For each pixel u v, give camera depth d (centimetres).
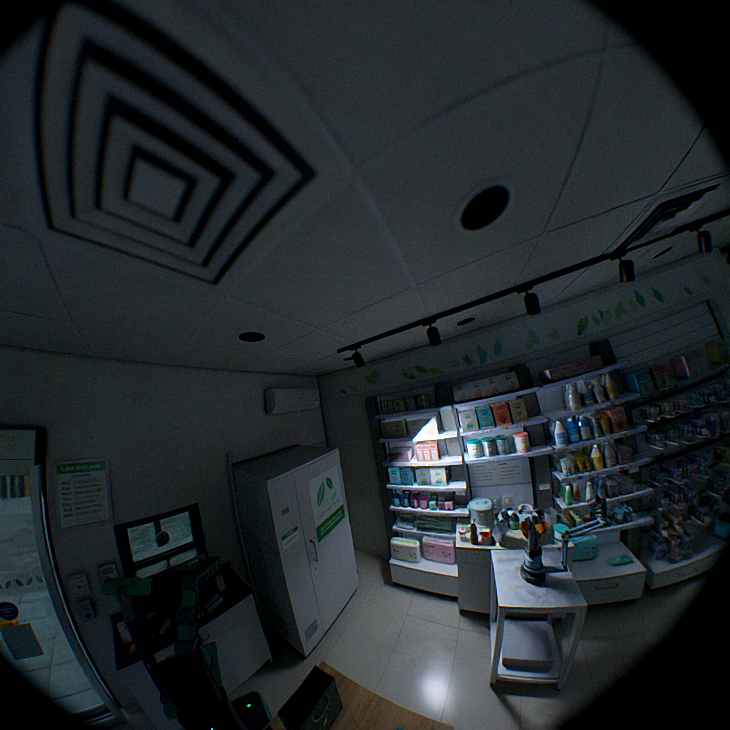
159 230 32.5
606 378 74.3
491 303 107.0
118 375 99.7
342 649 69.4
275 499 110.8
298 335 119.3
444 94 15.8
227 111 16.4
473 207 38.6
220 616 61.1
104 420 84.7
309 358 181.4
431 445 157.6
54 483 48.2
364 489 214.7
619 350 75.3
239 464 153.5
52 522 38.8
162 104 12.2
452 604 88.7
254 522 116.5
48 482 46.1
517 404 117.8
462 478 141.9
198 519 108.2
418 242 53.3
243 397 183.6
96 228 25.8
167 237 36.4
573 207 31.5
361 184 34.0
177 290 56.7
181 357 122.3
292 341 136.3
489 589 73.1
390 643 68.7
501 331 149.6
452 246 55.2
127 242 32.5
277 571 93.8
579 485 80.2
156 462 103.1
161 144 17.4
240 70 11.9
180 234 35.9
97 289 42.7
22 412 45.2
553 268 66.4
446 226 46.6
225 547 112.6
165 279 50.1
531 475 109.5
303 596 89.6
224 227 38.9
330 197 36.7
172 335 87.6
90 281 38.6
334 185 33.8
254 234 43.2
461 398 149.1
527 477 111.6
